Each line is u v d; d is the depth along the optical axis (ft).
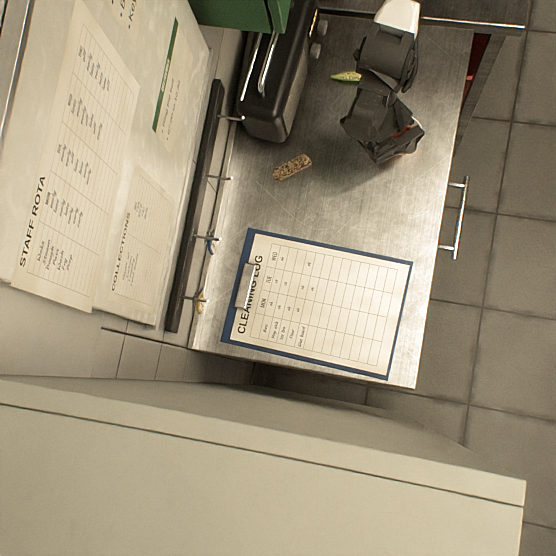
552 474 7.479
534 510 7.451
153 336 3.891
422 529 1.925
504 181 7.936
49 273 2.402
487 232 7.880
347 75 4.890
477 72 5.974
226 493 1.991
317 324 4.705
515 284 7.773
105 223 2.803
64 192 2.413
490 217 7.898
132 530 2.005
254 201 4.880
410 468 1.948
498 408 7.618
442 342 7.769
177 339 4.396
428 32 4.911
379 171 4.816
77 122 2.427
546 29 8.118
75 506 2.030
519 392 7.618
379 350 4.639
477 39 7.431
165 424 2.035
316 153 4.880
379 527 1.937
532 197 7.881
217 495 1.993
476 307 7.782
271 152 4.915
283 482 1.978
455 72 4.853
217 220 4.720
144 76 2.972
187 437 2.026
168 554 1.986
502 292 7.775
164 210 3.511
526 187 7.902
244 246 4.833
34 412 2.080
